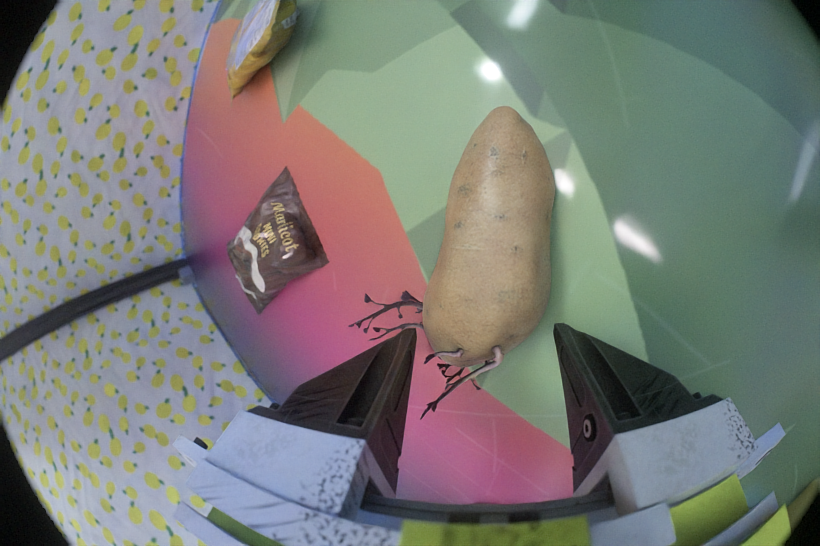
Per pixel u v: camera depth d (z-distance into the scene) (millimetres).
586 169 104
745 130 55
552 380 140
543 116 106
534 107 106
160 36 167
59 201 139
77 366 174
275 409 68
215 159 265
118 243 289
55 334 154
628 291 108
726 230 75
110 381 213
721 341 84
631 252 103
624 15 68
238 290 312
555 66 95
